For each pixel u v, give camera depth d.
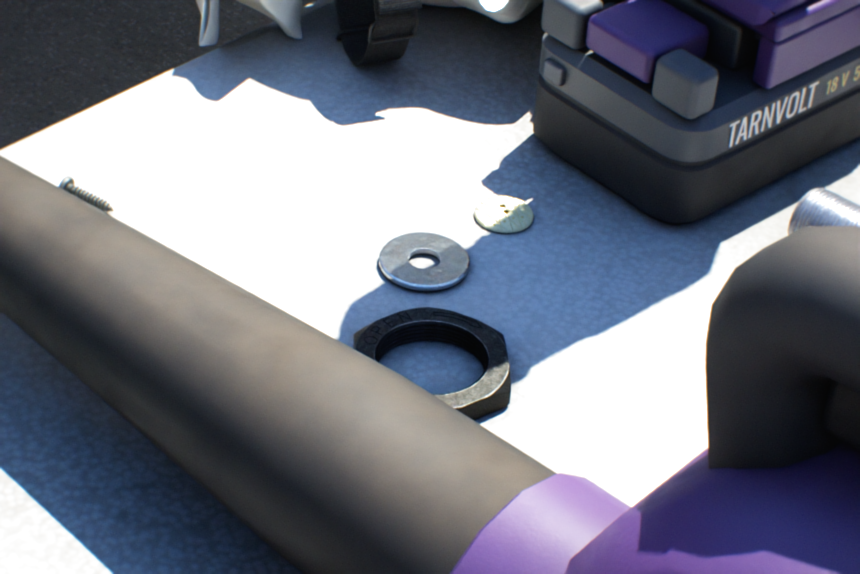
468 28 0.801
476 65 0.780
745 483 0.415
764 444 0.415
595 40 0.694
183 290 0.568
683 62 0.671
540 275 0.681
